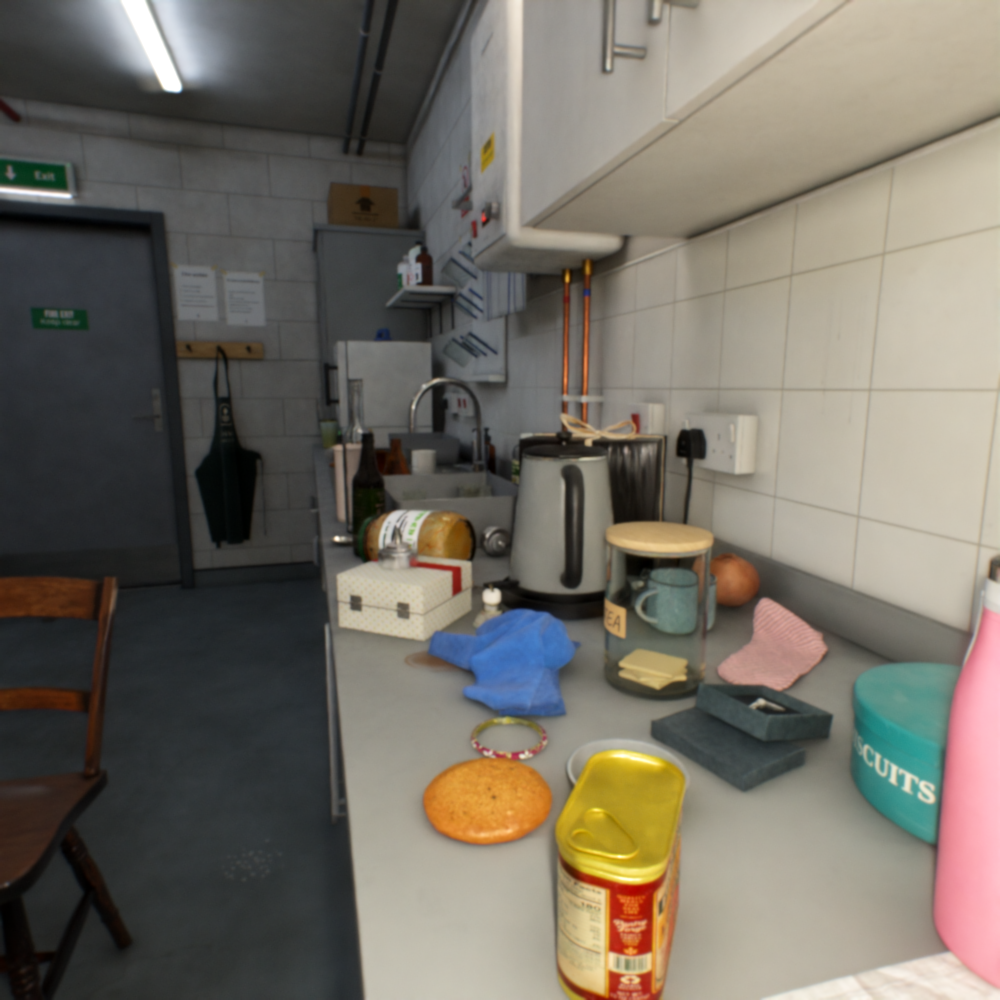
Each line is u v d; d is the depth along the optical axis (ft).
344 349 9.921
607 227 3.497
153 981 4.663
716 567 3.018
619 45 2.178
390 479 5.128
